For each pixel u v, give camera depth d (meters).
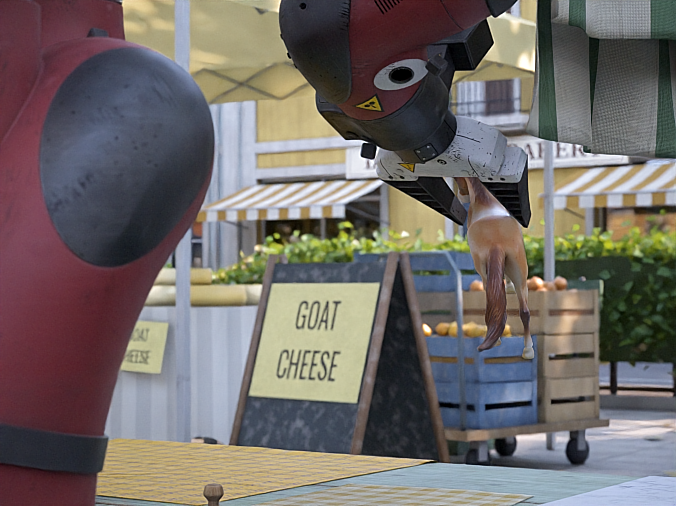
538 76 1.293
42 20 1.005
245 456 1.820
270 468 1.698
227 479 1.605
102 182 0.797
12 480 0.783
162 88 0.839
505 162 1.394
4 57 0.819
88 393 0.807
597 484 1.557
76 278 0.788
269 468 1.698
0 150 0.813
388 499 1.453
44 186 0.794
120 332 0.819
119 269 0.803
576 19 1.311
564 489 1.521
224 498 1.466
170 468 1.706
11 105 0.821
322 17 1.223
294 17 1.233
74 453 0.803
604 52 1.473
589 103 1.424
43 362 0.784
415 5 1.209
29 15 0.836
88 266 0.791
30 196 0.793
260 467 1.707
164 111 0.829
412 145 1.342
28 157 0.803
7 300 0.780
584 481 1.581
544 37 1.371
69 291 0.787
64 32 1.007
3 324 0.778
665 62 1.520
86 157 0.800
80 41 0.884
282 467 1.706
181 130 0.834
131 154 0.807
